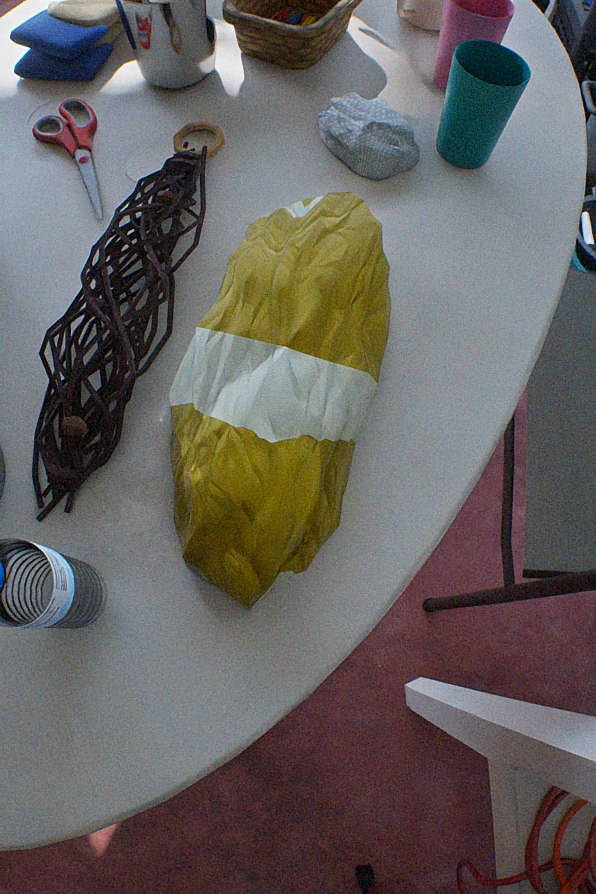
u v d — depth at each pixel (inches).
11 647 17.44
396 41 25.33
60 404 18.67
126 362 18.75
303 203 21.20
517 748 24.34
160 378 19.96
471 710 30.33
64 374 19.28
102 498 18.80
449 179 22.47
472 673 43.51
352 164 22.34
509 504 33.22
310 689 17.14
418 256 21.31
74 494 18.58
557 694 42.77
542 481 31.14
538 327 20.43
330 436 17.43
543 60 25.20
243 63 24.76
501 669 43.52
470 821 40.11
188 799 41.07
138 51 21.90
